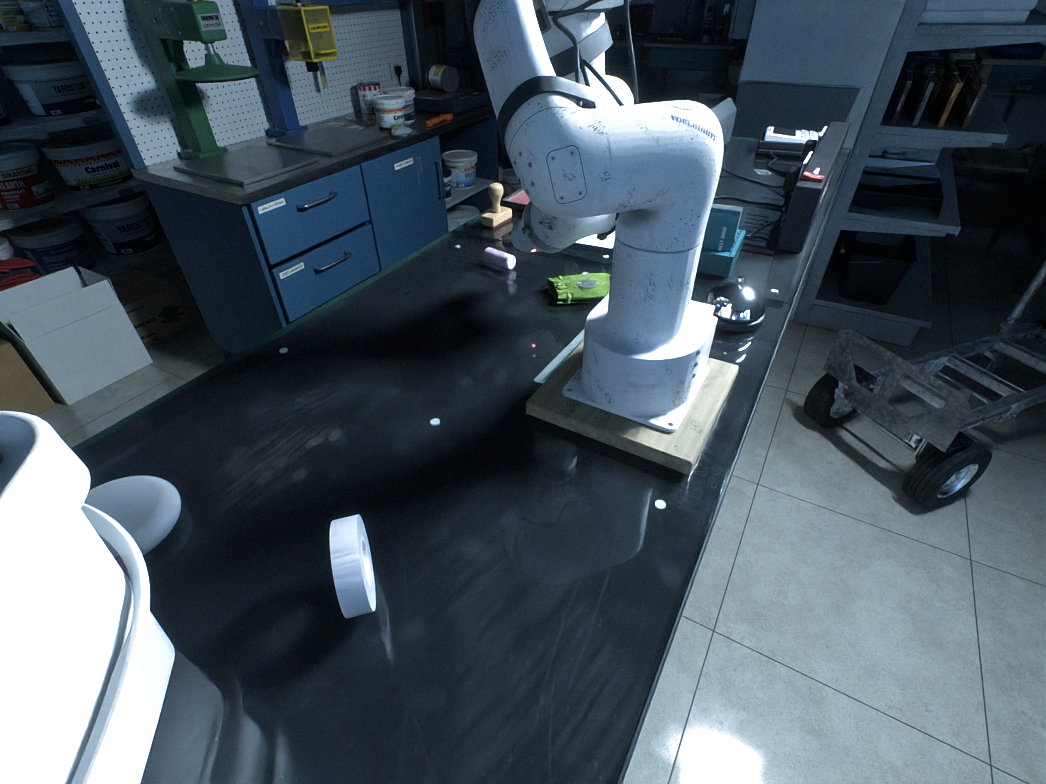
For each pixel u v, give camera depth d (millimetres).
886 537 1679
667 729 1268
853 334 1762
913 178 2508
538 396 588
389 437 582
